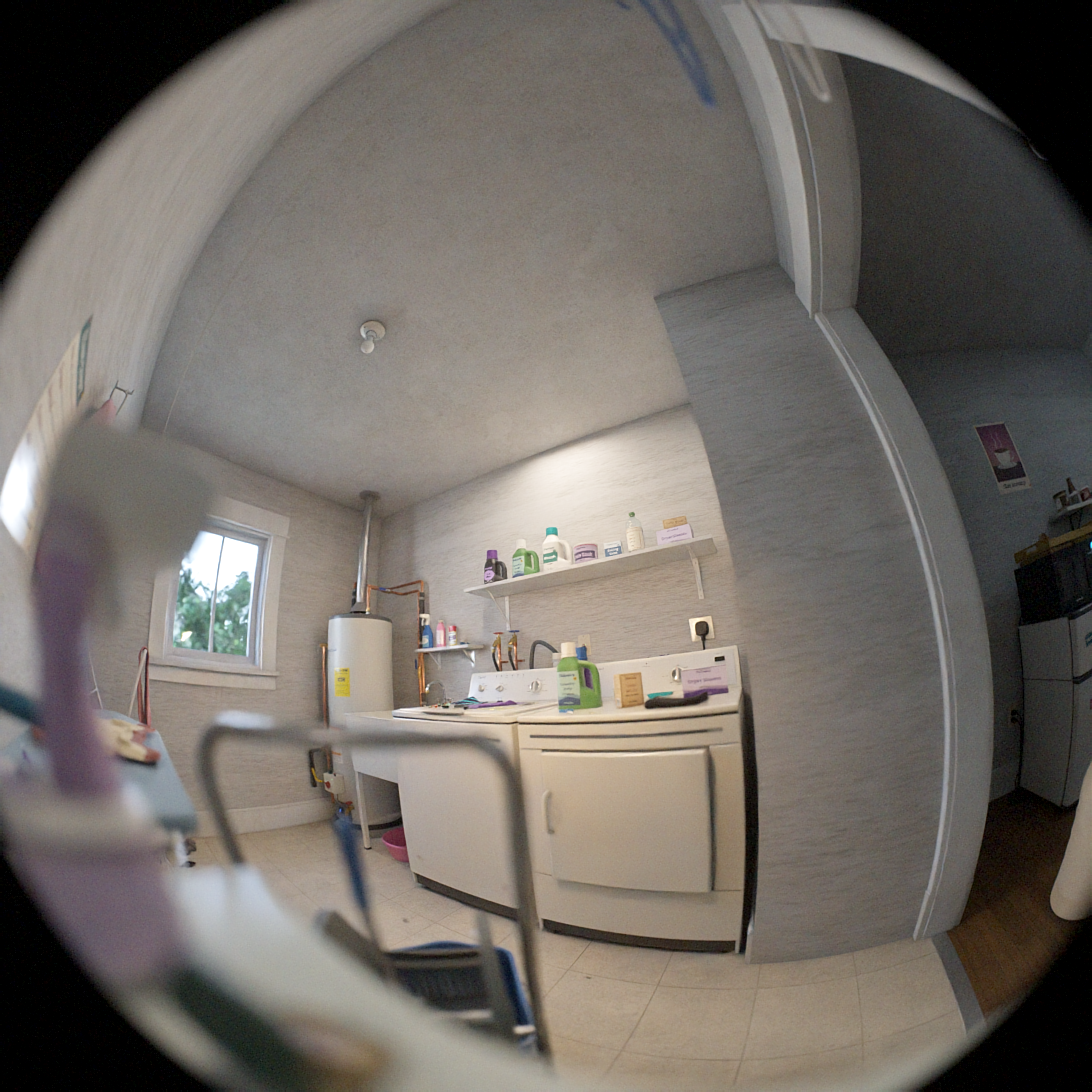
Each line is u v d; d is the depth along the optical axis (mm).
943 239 637
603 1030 489
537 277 1222
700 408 1146
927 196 484
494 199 870
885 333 1322
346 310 1196
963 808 489
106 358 353
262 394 1497
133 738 377
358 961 302
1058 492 759
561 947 924
